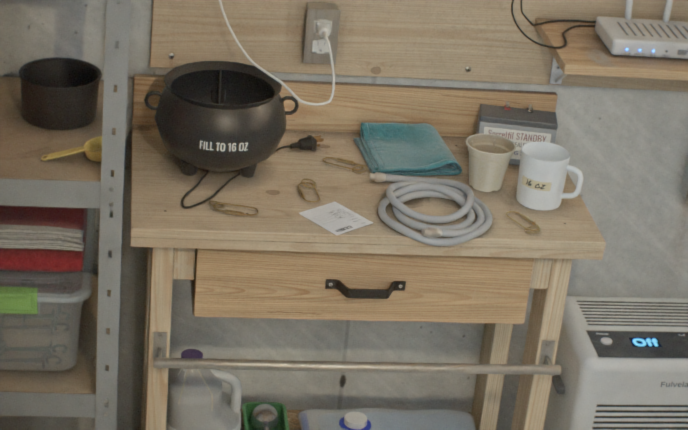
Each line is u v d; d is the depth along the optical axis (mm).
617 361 3089
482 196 3019
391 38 3149
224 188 2948
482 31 3164
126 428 3497
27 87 2868
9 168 2731
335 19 3070
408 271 2910
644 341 3152
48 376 2939
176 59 3118
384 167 3060
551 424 3285
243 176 2998
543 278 2971
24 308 2846
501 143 3065
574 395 3130
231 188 2950
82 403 2907
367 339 3466
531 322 3090
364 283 2910
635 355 3102
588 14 3174
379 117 3220
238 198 2916
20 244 2884
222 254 2852
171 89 2932
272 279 2885
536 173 2955
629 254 3448
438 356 3506
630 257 3452
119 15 2591
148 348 2949
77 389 2910
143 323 3387
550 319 3012
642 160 3351
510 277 2940
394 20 3133
